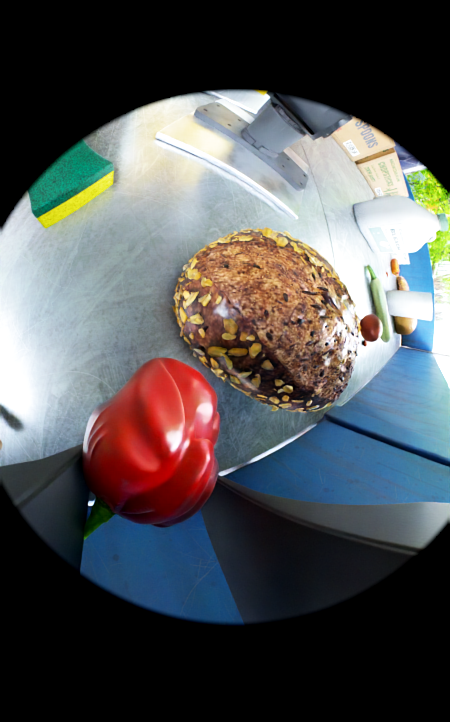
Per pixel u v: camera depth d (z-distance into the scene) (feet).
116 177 0.232
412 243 0.813
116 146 0.174
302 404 0.436
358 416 0.854
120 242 0.319
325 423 0.895
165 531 0.311
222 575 0.188
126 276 0.355
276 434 0.746
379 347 1.591
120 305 0.364
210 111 0.210
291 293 0.283
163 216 0.360
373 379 1.436
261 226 0.534
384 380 1.367
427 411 0.680
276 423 0.729
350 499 0.375
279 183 0.505
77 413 0.323
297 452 0.701
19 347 0.199
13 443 0.174
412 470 0.359
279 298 0.286
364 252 1.143
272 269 0.280
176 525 0.343
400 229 0.762
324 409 0.956
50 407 0.270
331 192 0.795
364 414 0.896
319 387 0.386
